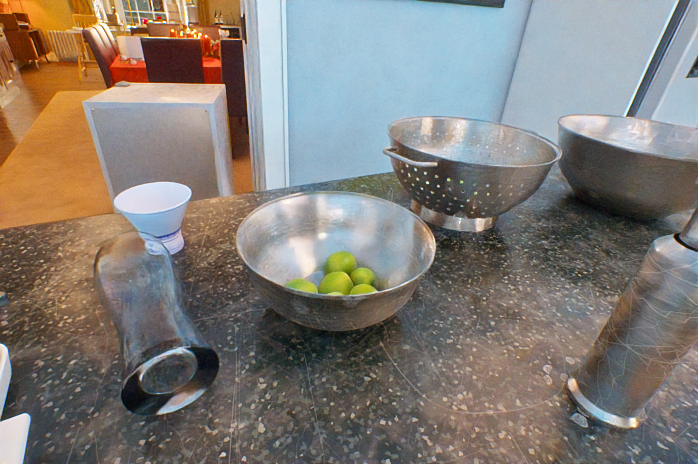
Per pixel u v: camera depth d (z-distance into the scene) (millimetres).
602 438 280
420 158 481
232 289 409
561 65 1871
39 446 256
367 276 390
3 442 229
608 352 276
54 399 286
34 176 2778
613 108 1699
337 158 1860
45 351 324
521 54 2054
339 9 1517
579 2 1742
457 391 310
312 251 444
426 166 456
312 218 444
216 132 1523
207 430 271
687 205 548
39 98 4979
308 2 1451
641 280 250
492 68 2036
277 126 1623
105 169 1525
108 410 280
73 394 290
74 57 8182
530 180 470
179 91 1637
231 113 3140
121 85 1668
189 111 1464
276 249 419
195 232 508
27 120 4056
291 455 258
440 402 300
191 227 519
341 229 452
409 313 390
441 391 309
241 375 313
